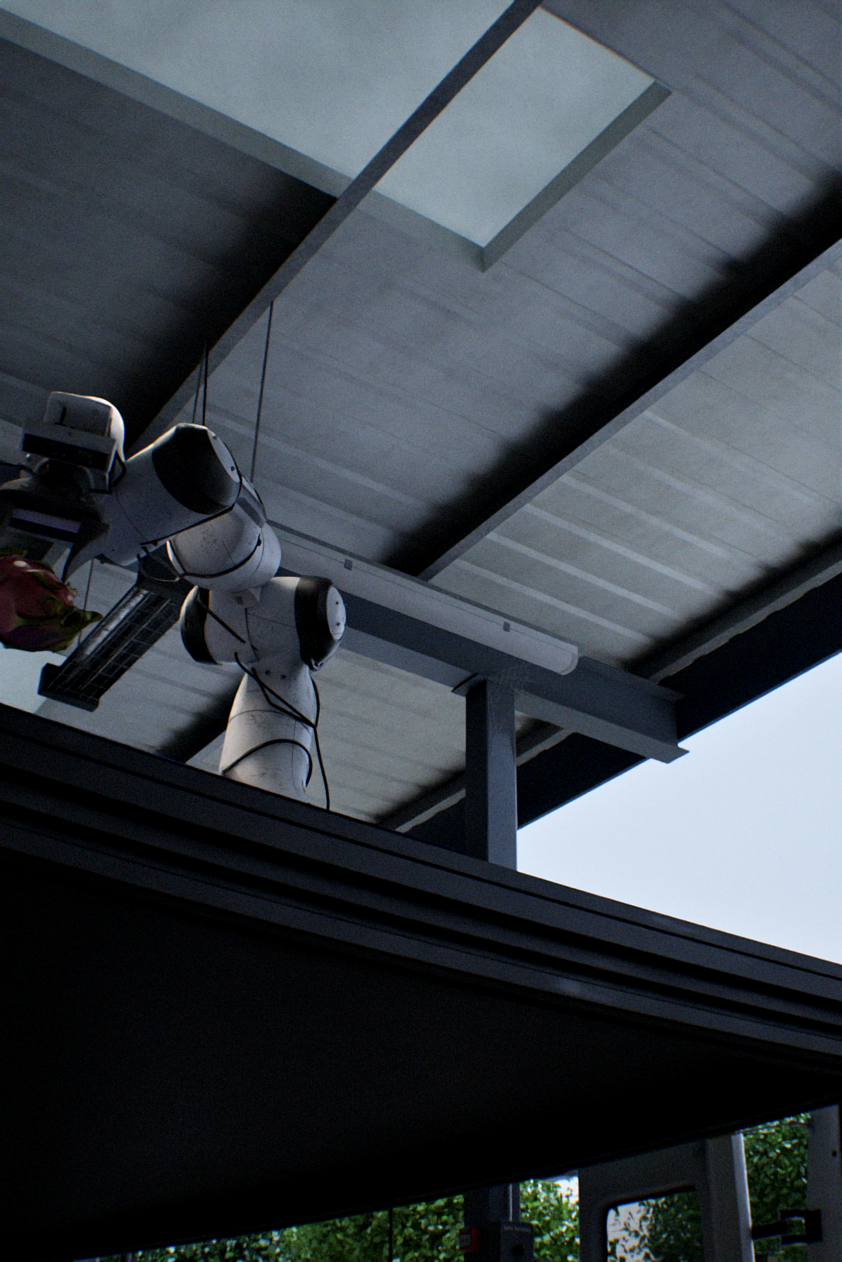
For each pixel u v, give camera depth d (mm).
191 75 4317
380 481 5926
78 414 1350
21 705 7818
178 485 1443
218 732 7656
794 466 5776
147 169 4496
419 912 805
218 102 4412
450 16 4137
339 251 4835
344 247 4819
